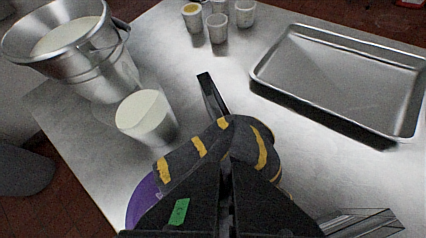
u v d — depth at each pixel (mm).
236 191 93
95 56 354
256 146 174
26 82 1202
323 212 302
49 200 1226
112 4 2552
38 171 1207
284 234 59
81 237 1088
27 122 1326
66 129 455
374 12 1812
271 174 197
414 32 1612
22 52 367
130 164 387
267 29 561
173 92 475
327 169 335
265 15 599
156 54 563
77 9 423
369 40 488
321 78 441
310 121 388
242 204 83
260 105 423
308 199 314
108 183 371
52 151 1423
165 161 233
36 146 1459
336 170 333
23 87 1203
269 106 419
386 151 339
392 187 309
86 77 373
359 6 1887
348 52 473
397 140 319
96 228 1103
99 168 390
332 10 1906
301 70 461
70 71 347
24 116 1292
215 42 548
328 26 535
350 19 1801
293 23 515
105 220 1120
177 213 77
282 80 451
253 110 419
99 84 404
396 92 398
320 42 502
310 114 397
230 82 470
